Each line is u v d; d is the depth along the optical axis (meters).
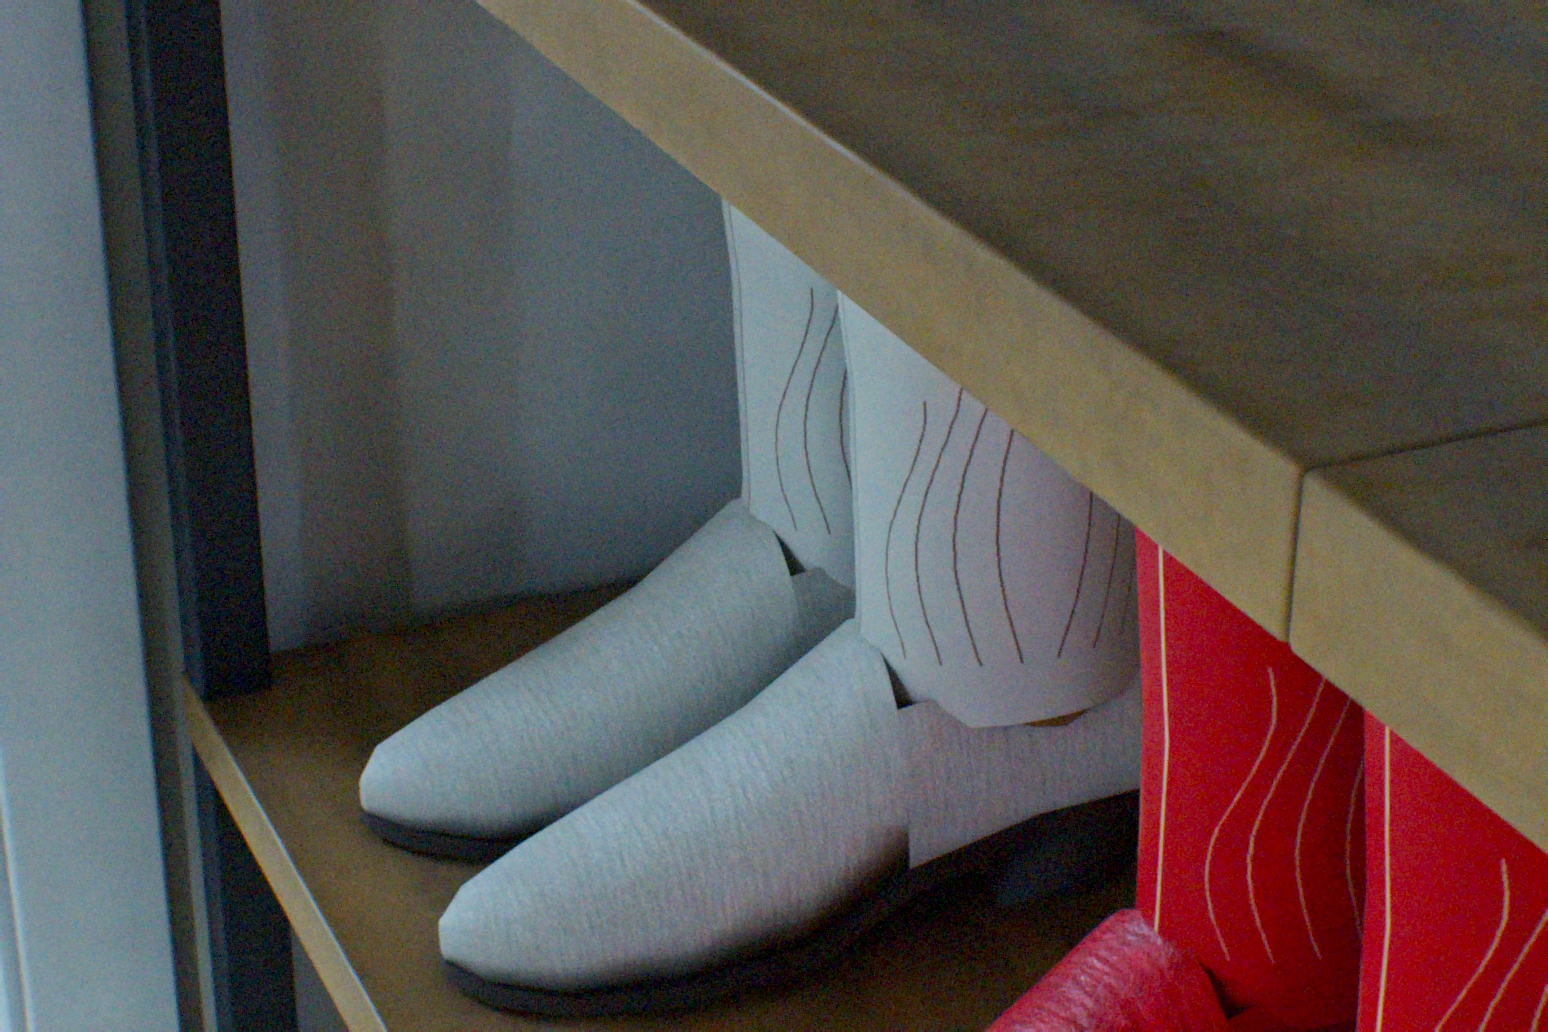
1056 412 0.510
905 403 1.023
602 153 1.293
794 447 1.145
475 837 1.150
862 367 1.030
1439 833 0.769
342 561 1.321
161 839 1.327
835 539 1.158
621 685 1.153
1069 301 0.502
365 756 1.220
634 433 1.355
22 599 1.255
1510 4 0.659
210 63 1.152
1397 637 0.427
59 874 1.313
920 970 1.087
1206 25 0.644
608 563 1.377
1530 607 0.404
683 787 1.078
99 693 1.286
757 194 0.613
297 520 1.304
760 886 1.061
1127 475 0.491
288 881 1.154
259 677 1.266
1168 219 0.537
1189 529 0.476
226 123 1.164
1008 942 1.104
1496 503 0.433
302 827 1.172
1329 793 0.873
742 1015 1.062
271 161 1.235
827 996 1.072
